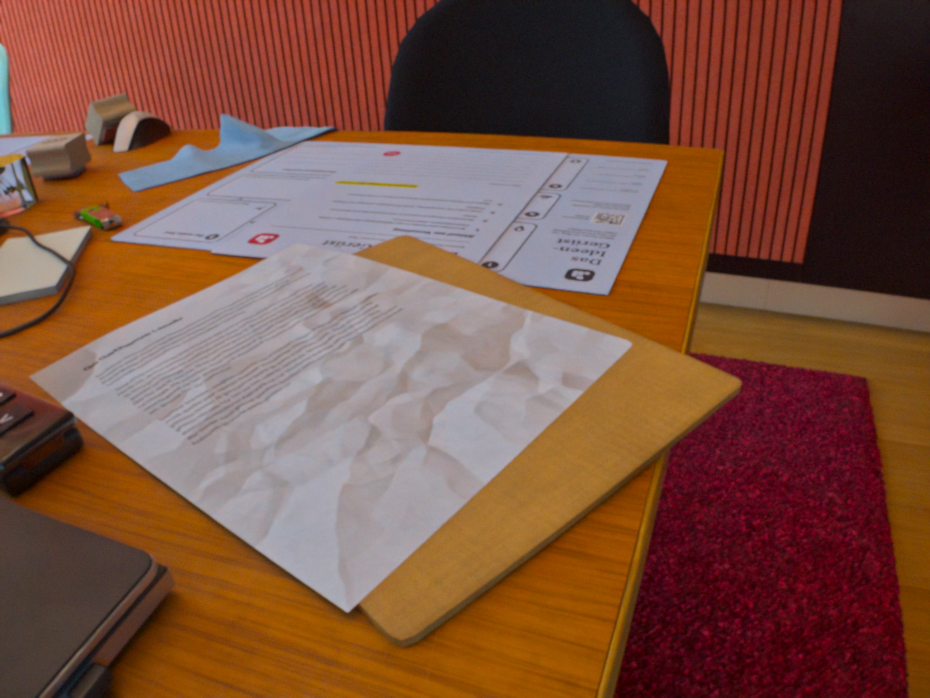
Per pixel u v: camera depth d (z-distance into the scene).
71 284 0.488
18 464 0.300
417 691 0.218
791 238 1.699
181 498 0.300
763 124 1.592
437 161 0.699
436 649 0.231
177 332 0.420
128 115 0.861
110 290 0.490
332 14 1.808
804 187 1.631
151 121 0.872
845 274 1.694
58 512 0.294
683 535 1.234
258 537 0.273
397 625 0.235
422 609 0.241
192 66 2.038
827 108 1.521
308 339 0.404
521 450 0.311
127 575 0.236
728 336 1.831
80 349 0.415
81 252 0.559
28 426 0.313
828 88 1.492
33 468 0.308
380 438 0.323
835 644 1.018
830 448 1.405
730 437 1.455
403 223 0.558
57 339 0.432
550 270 0.473
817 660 0.997
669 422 0.322
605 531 0.273
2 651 0.208
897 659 0.979
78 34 2.123
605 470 0.297
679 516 1.273
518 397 0.345
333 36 1.847
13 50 2.251
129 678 0.223
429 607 0.241
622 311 0.422
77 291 0.493
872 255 1.645
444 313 0.422
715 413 1.529
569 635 0.233
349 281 0.465
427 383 0.360
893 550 1.177
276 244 0.536
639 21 0.930
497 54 1.038
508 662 0.226
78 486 0.309
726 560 1.179
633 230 0.526
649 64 0.932
